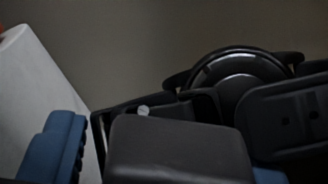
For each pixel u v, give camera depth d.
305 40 0.338
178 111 0.206
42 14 0.311
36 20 0.310
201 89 0.206
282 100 0.206
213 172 0.134
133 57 0.320
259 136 0.205
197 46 0.326
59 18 0.313
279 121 0.205
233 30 0.330
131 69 0.320
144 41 0.321
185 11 0.325
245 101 0.206
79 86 0.314
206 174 0.133
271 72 0.263
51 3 0.312
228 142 0.149
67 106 0.269
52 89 0.267
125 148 0.138
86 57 0.315
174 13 0.324
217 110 0.206
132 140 0.142
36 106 0.260
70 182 0.185
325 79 0.207
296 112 0.205
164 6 0.323
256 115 0.205
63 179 0.183
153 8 0.322
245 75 0.264
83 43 0.315
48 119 0.221
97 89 0.316
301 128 0.205
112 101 0.317
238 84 0.263
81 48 0.315
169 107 0.207
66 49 0.313
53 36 0.312
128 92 0.319
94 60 0.316
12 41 0.261
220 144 0.147
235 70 0.264
